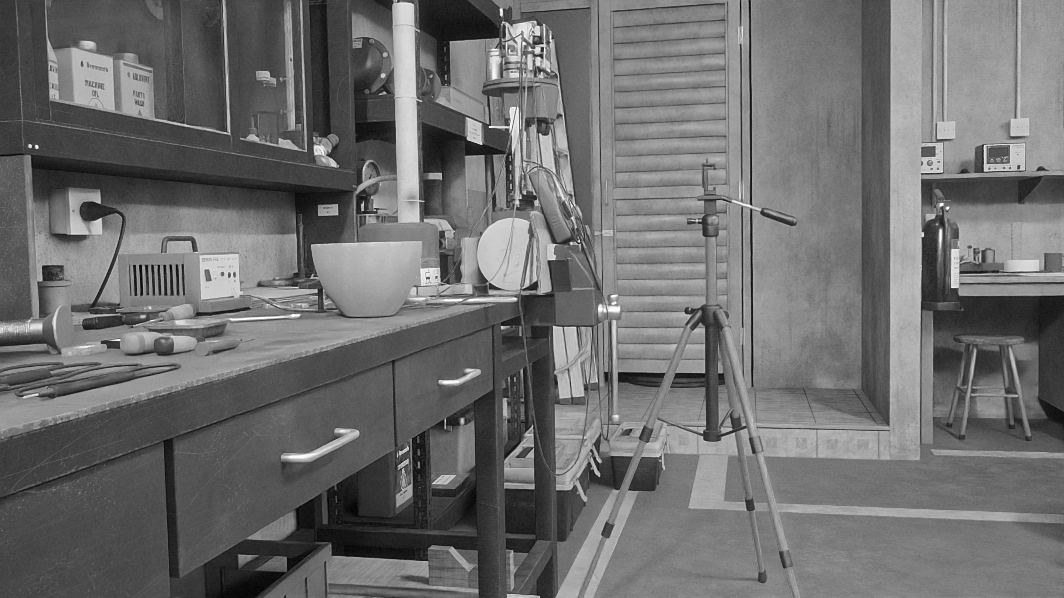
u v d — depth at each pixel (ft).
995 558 9.065
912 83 12.697
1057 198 15.447
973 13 15.546
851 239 16.178
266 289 7.373
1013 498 11.080
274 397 3.347
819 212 16.263
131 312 5.161
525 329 12.710
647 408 14.832
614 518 7.564
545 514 8.210
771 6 16.223
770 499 6.912
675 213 16.672
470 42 14.409
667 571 8.893
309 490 3.689
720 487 11.822
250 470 3.253
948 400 16.001
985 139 15.625
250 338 4.099
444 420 10.867
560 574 8.870
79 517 2.421
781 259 16.448
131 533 2.624
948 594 8.189
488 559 6.469
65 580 2.370
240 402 3.123
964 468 12.528
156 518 2.736
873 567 8.889
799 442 13.308
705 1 16.305
